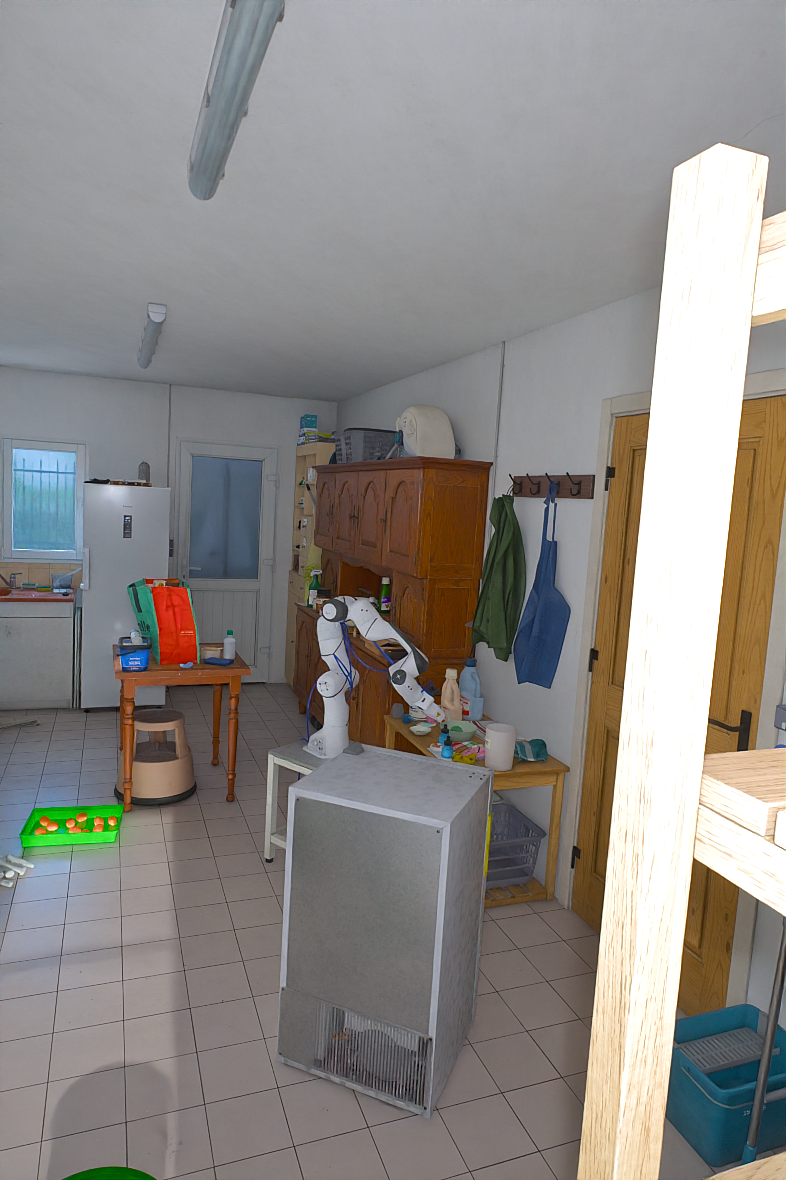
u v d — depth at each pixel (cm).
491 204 206.4
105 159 192.3
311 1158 190.4
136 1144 191.5
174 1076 214.3
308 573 578.9
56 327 406.4
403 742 391.4
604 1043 44.6
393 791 212.1
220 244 253.3
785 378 217.2
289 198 210.5
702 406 38.9
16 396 566.6
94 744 482.8
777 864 37.4
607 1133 44.2
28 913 290.5
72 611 545.2
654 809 41.1
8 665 534.6
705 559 40.2
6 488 570.2
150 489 542.6
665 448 40.5
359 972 207.3
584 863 307.2
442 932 196.8
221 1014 240.8
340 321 353.7
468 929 223.2
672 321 40.1
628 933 42.7
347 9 127.6
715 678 243.1
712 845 41.4
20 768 435.5
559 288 280.6
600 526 298.4
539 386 345.3
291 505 651.3
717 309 38.4
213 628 640.5
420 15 128.1
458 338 375.0
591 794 303.5
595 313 306.0
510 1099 213.2
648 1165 44.4
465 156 178.9
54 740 485.8
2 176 207.0
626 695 43.2
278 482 641.4
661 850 41.7
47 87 158.7
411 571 384.6
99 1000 244.0
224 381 569.9
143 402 598.6
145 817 380.8
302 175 194.9
